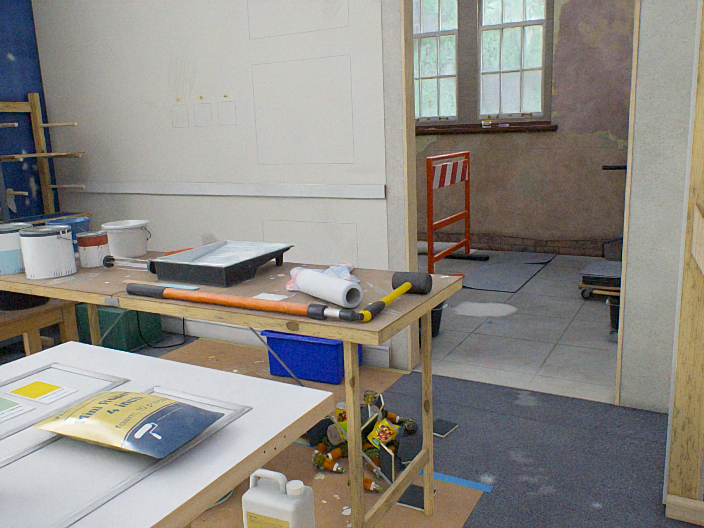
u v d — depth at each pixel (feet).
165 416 3.275
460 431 8.520
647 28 7.974
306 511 5.900
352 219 10.659
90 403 3.464
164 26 11.829
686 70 7.858
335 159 10.587
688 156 5.979
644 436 8.187
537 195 19.400
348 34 10.009
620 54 17.503
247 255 6.895
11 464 3.177
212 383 4.108
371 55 9.888
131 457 3.199
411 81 9.894
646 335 8.722
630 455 7.740
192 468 3.069
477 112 20.226
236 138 11.525
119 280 6.593
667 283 8.457
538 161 19.179
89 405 3.439
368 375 10.572
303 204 11.090
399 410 9.226
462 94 20.314
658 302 8.560
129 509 2.751
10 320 8.296
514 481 7.281
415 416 9.015
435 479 7.383
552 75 18.815
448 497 7.015
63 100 13.628
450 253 17.901
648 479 7.212
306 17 10.317
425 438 6.499
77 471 3.085
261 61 10.921
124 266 7.303
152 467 3.075
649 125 8.183
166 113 12.242
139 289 5.861
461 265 18.481
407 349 10.653
